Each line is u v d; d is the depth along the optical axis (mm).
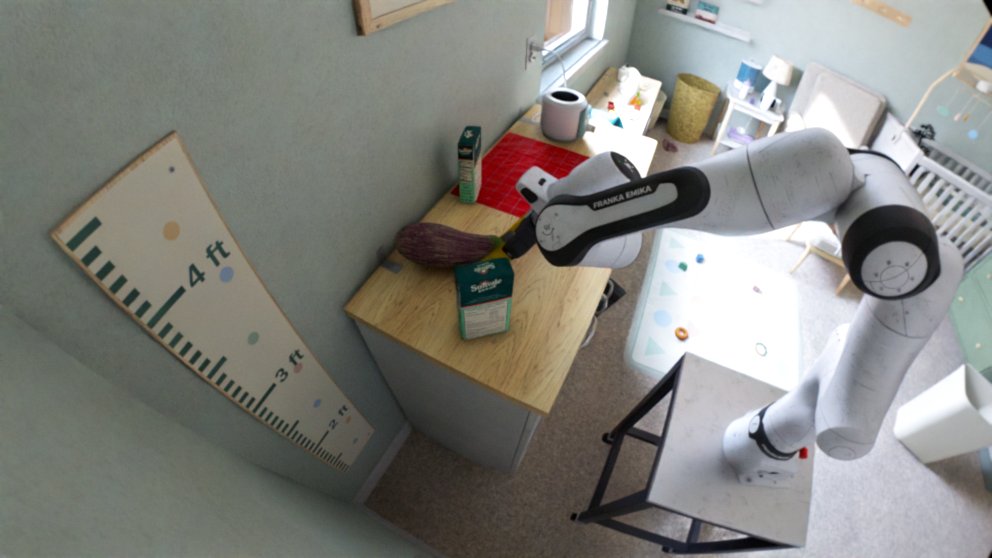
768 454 586
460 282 599
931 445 1096
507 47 983
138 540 150
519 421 785
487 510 1300
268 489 551
